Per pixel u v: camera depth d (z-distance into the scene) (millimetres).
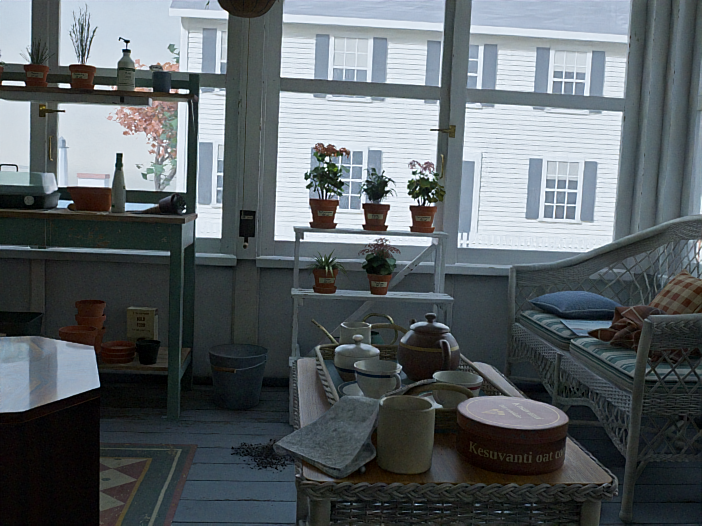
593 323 2932
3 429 1336
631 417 2150
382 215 3238
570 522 1128
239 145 3342
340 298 3065
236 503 2202
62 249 3340
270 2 2860
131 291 3381
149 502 2174
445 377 1339
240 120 3331
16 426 1344
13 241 2815
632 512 2256
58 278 3348
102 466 2423
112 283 3370
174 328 2898
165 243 2866
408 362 1487
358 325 1624
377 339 2965
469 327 3527
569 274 3403
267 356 3150
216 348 3243
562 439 1075
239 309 3414
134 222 2848
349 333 1560
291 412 2933
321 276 3080
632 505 2307
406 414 1023
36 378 1419
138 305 3390
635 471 2164
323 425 1157
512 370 3567
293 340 3071
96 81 3193
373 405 1177
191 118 3143
